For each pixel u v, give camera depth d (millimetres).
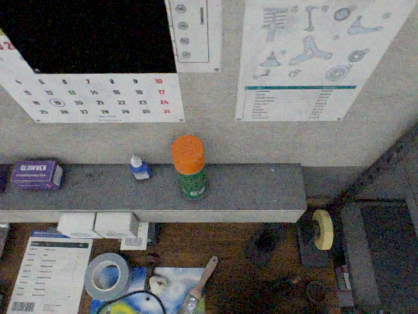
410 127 632
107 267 976
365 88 525
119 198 744
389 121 613
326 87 521
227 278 956
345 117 601
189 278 957
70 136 669
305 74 493
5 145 706
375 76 498
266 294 934
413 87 522
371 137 668
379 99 551
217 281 952
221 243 1005
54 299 932
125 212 747
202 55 458
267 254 977
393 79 504
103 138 676
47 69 485
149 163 787
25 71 490
